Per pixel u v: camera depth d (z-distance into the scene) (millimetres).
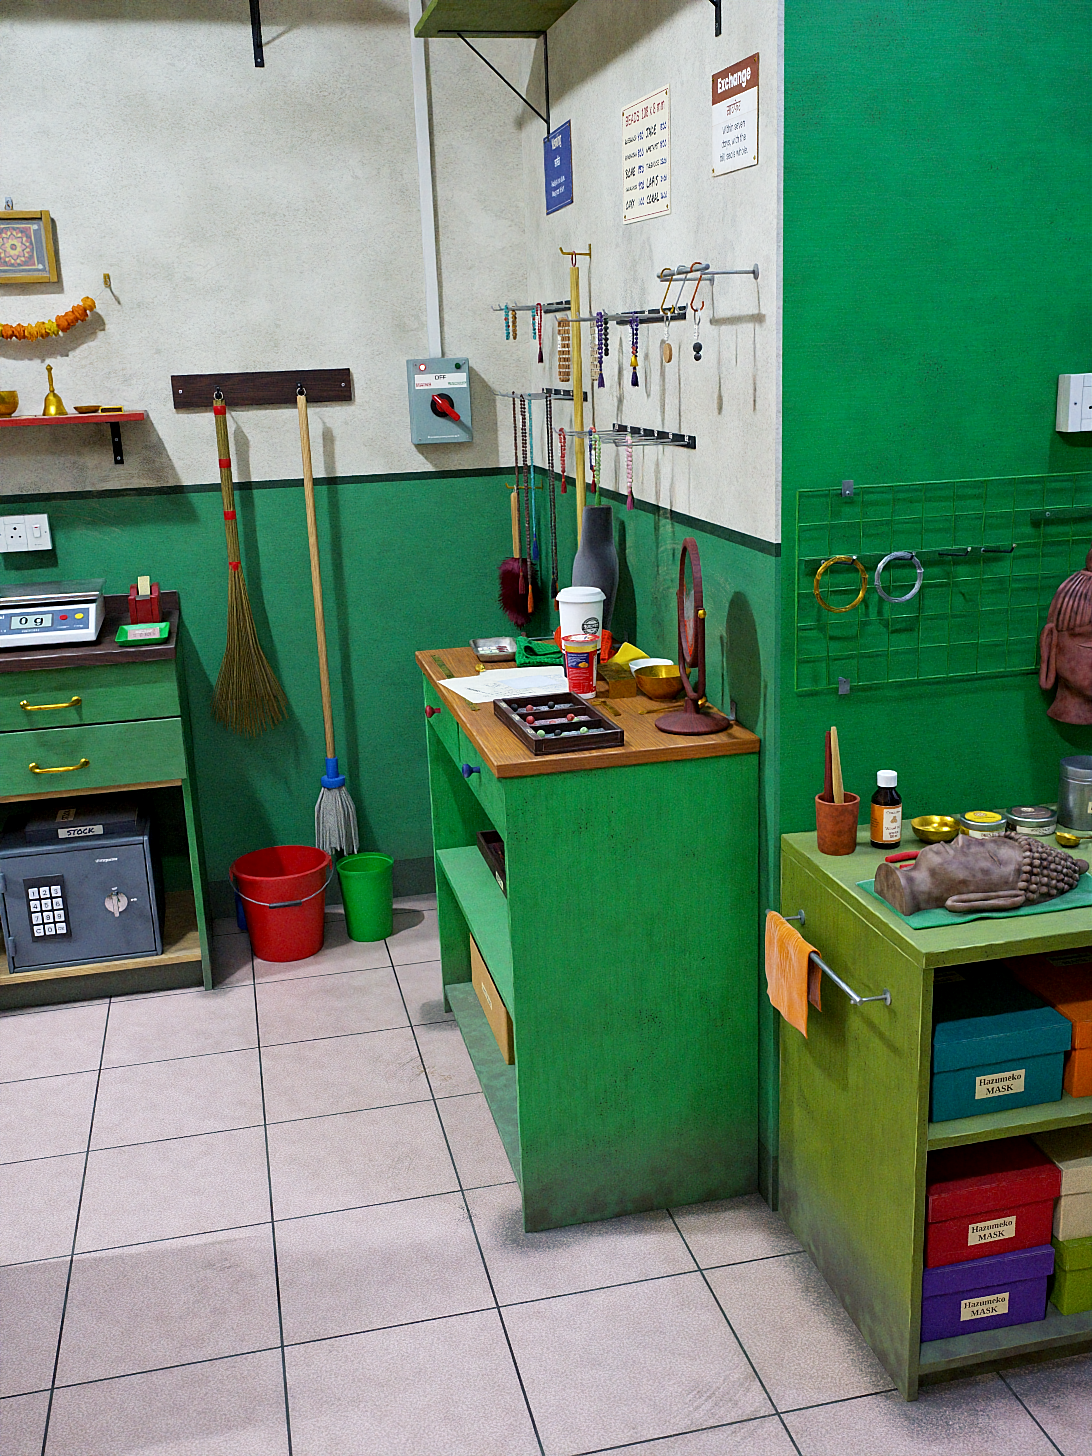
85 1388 2135
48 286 3409
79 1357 2202
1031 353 2204
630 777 2295
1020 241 2154
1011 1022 1991
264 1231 2501
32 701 3180
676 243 2499
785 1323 2217
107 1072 3082
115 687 3213
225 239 3471
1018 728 2367
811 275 2094
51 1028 3296
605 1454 1970
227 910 3902
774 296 2095
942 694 2319
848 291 2112
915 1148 1934
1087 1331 2088
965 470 2228
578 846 2305
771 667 2251
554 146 3248
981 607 2295
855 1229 2167
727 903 2394
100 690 3208
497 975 2540
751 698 2352
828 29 2010
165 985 3480
